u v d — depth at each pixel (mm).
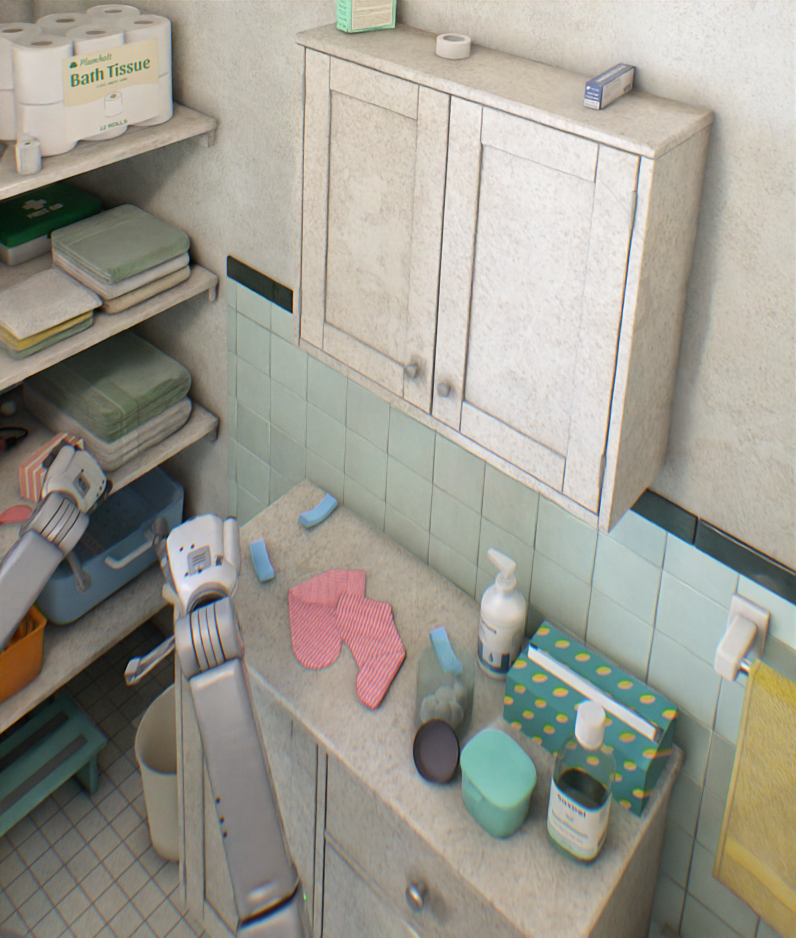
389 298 1453
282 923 1129
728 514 1325
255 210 1906
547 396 1285
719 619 1358
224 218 1979
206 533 1445
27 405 2104
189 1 1928
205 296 2029
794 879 1243
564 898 1215
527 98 1241
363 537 1759
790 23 1153
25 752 2030
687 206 1233
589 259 1195
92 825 2019
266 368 1963
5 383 1658
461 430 1393
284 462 1979
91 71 1732
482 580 1658
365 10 1481
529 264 1266
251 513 2093
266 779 1199
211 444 2161
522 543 1581
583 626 1525
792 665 1295
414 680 1491
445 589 1658
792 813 1231
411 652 1538
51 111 1688
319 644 1537
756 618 1304
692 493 1357
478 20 1460
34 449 1986
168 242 1945
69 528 1484
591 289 1201
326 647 1533
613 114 1200
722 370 1293
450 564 1704
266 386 1974
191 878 1785
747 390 1274
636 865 1363
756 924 1407
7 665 1823
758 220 1223
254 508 2082
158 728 2027
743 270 1248
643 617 1445
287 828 1542
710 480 1335
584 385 1234
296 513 1806
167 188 2098
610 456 1226
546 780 1355
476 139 1280
